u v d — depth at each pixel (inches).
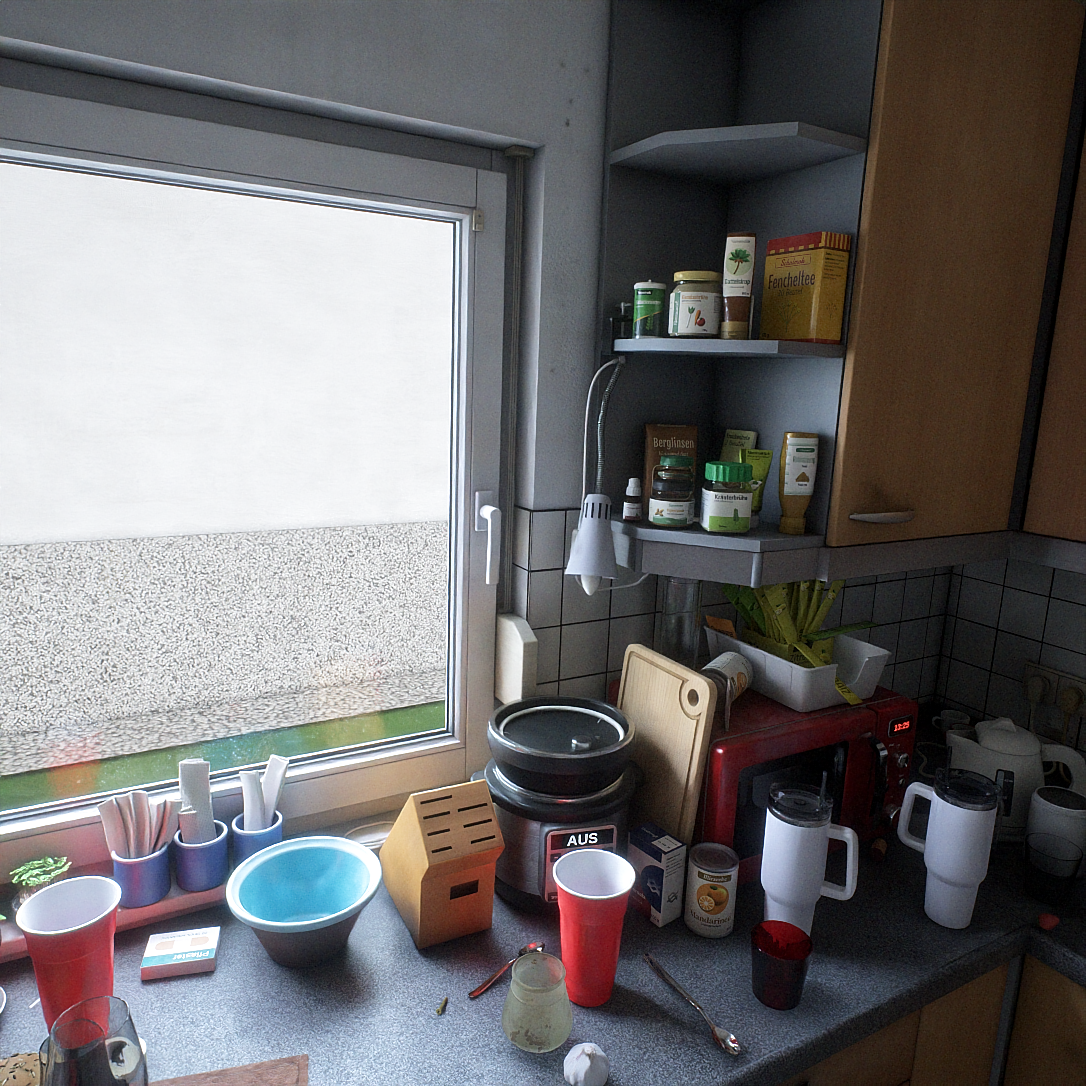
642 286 49.01
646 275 53.41
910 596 74.69
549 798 46.71
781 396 52.58
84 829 45.58
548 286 51.07
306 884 47.48
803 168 49.81
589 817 46.40
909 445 51.46
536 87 48.22
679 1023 40.58
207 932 44.64
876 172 45.63
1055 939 47.93
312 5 41.57
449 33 45.17
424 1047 38.55
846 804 54.59
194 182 42.79
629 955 45.25
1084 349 54.04
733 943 46.54
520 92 47.80
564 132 49.64
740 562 48.49
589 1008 41.33
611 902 39.52
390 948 45.09
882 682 75.11
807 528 51.42
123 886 44.57
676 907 48.28
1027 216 52.89
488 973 43.48
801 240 47.28
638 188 51.88
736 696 53.18
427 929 44.56
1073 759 57.95
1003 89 49.47
